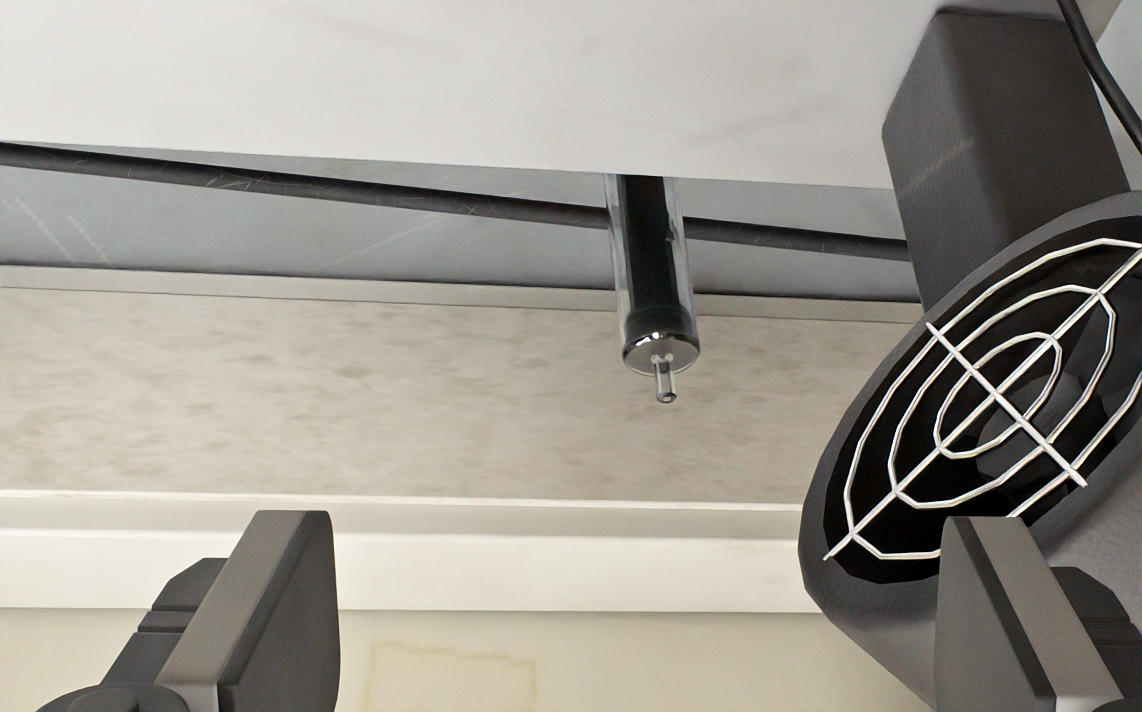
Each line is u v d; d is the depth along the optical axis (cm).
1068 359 22.6
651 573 45.1
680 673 46.9
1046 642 12.4
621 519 43.8
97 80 28.2
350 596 45.1
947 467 22.9
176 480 41.9
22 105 28.6
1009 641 12.5
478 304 47.3
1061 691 11.7
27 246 45.0
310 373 44.6
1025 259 21.8
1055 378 18.8
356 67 28.3
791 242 40.6
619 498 43.8
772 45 28.6
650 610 47.3
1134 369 20.4
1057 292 20.2
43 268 45.6
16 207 43.6
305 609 14.4
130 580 43.3
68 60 27.7
